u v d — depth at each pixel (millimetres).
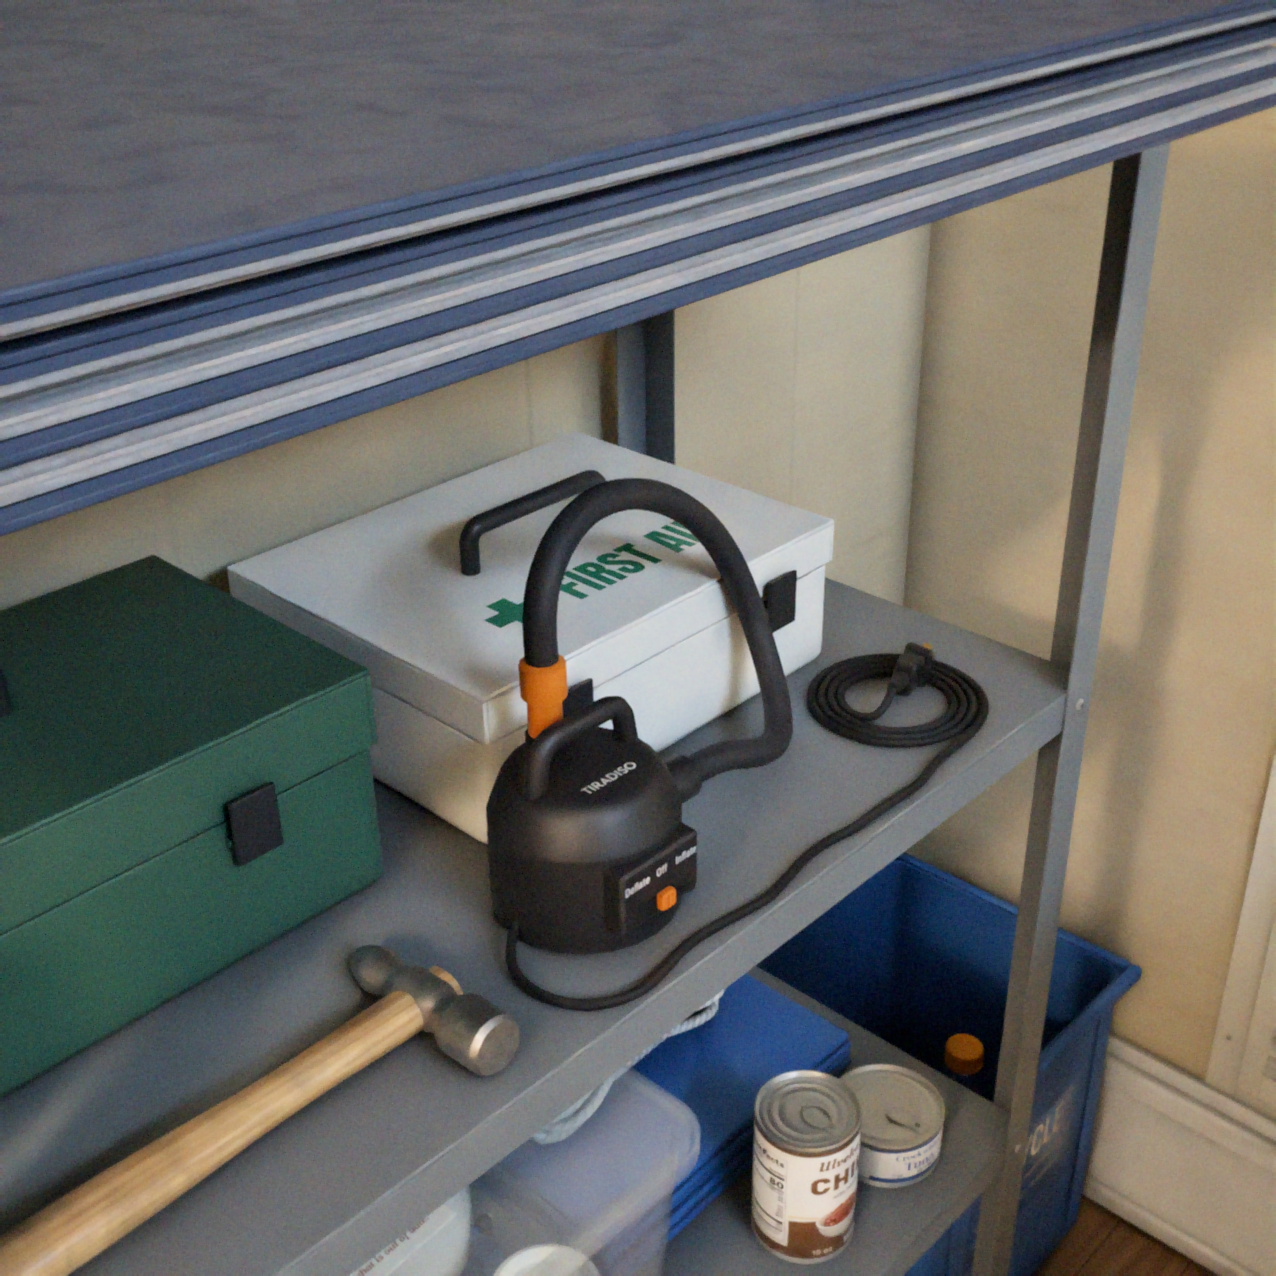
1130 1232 1740
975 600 1607
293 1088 687
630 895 764
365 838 825
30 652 807
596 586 928
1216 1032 1589
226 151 430
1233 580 1399
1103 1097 1714
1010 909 1670
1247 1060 1564
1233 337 1318
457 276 417
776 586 969
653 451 1238
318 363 385
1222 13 659
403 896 836
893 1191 1163
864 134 515
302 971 784
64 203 380
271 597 935
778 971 1649
